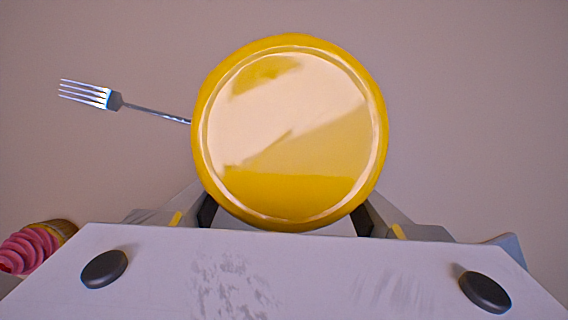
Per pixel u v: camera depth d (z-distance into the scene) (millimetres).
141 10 250
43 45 255
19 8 250
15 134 267
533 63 255
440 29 251
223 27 252
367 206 83
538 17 249
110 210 278
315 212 75
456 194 274
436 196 274
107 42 254
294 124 72
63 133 267
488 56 254
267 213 75
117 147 269
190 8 250
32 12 251
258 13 250
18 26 253
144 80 259
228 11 250
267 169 74
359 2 248
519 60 255
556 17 249
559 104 261
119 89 261
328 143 72
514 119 263
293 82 70
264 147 73
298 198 75
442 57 255
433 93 260
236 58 69
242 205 75
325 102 71
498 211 276
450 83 258
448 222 278
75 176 273
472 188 273
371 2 248
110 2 249
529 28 251
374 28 251
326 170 73
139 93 261
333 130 72
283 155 73
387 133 72
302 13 250
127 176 273
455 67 256
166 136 267
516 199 274
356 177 74
